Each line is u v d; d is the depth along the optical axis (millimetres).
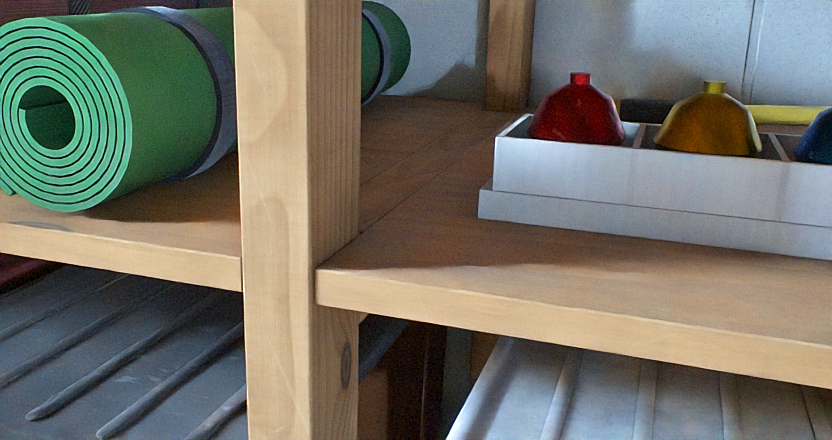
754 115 737
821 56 799
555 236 436
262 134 367
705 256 411
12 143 442
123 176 428
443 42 922
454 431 537
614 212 438
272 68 356
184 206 475
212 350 645
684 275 383
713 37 827
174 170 492
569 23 871
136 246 411
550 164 443
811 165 400
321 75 364
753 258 409
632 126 506
